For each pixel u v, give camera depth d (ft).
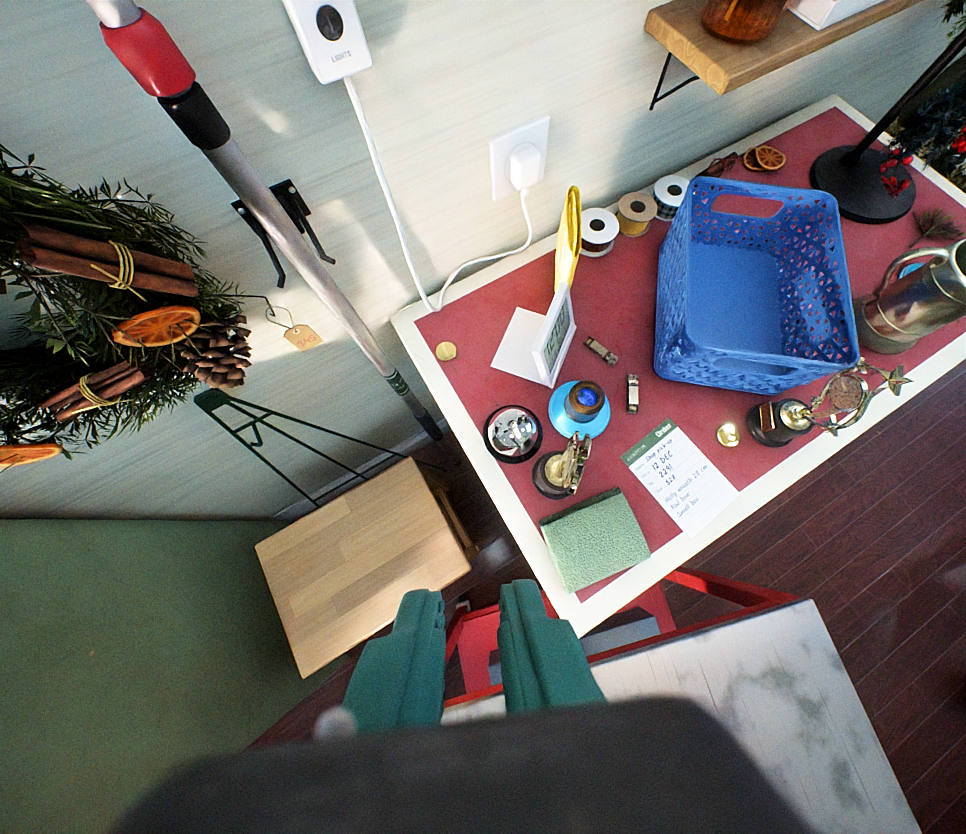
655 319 1.847
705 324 1.809
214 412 1.869
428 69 1.104
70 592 1.707
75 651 1.610
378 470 3.970
